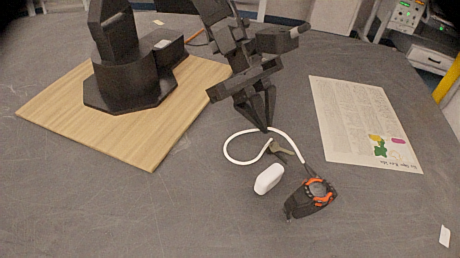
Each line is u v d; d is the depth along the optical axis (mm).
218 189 389
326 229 360
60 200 357
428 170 448
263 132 429
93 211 351
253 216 365
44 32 700
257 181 359
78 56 604
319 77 606
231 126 476
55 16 784
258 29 754
